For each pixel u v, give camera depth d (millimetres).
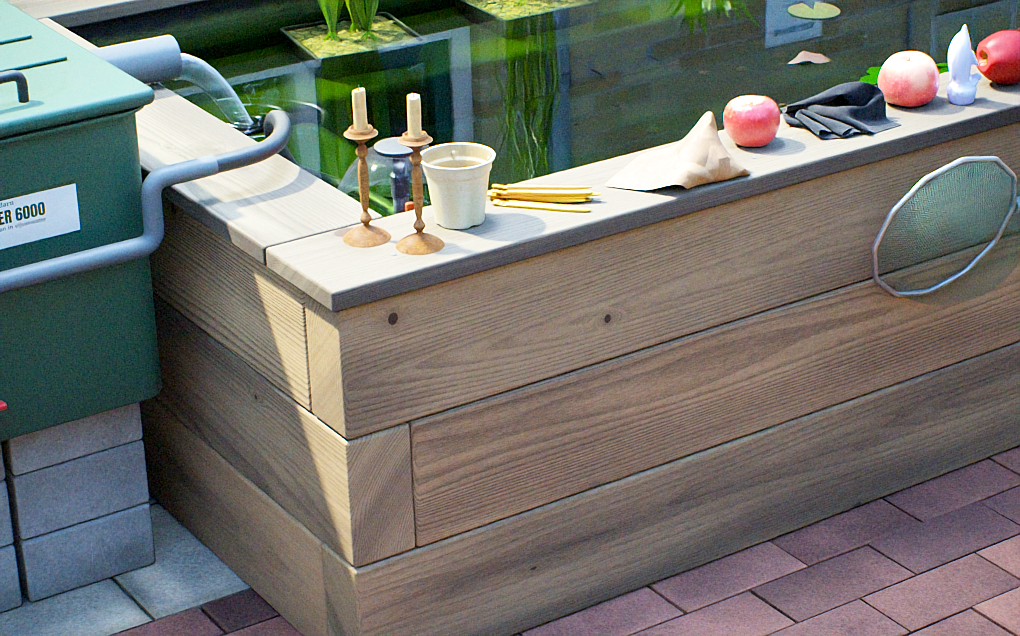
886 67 3208
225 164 2946
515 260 2820
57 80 2930
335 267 2754
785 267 3095
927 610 3075
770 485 3215
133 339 3009
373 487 2833
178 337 3170
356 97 2756
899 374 3287
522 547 2998
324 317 2756
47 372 2955
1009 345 3405
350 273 2736
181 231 3070
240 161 2957
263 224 2887
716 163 2951
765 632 3037
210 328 3065
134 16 3887
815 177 3051
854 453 3288
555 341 2916
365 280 2716
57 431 3084
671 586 3150
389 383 2794
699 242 2995
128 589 3185
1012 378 3426
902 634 3025
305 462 2907
